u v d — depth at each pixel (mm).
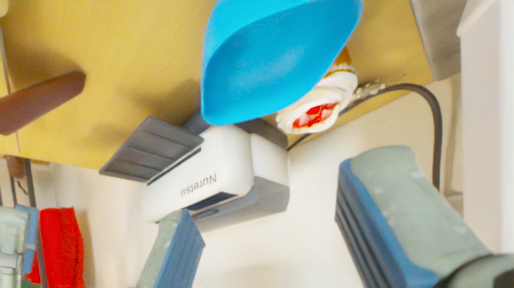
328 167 352
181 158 283
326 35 164
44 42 170
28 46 172
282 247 424
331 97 203
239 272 508
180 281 85
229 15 137
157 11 158
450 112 255
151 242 782
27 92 177
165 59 195
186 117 274
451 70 192
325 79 197
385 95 273
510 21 108
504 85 112
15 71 191
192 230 90
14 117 175
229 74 208
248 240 480
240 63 200
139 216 824
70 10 152
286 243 418
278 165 305
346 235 66
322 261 375
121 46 180
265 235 448
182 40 180
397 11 176
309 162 372
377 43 202
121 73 204
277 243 431
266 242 448
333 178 349
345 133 330
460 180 255
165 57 193
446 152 261
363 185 53
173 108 256
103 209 1081
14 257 197
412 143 280
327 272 371
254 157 270
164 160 285
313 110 214
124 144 243
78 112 246
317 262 381
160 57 193
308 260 392
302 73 193
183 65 203
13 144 289
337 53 158
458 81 248
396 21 184
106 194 1031
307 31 174
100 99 231
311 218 380
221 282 554
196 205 299
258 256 466
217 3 144
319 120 227
